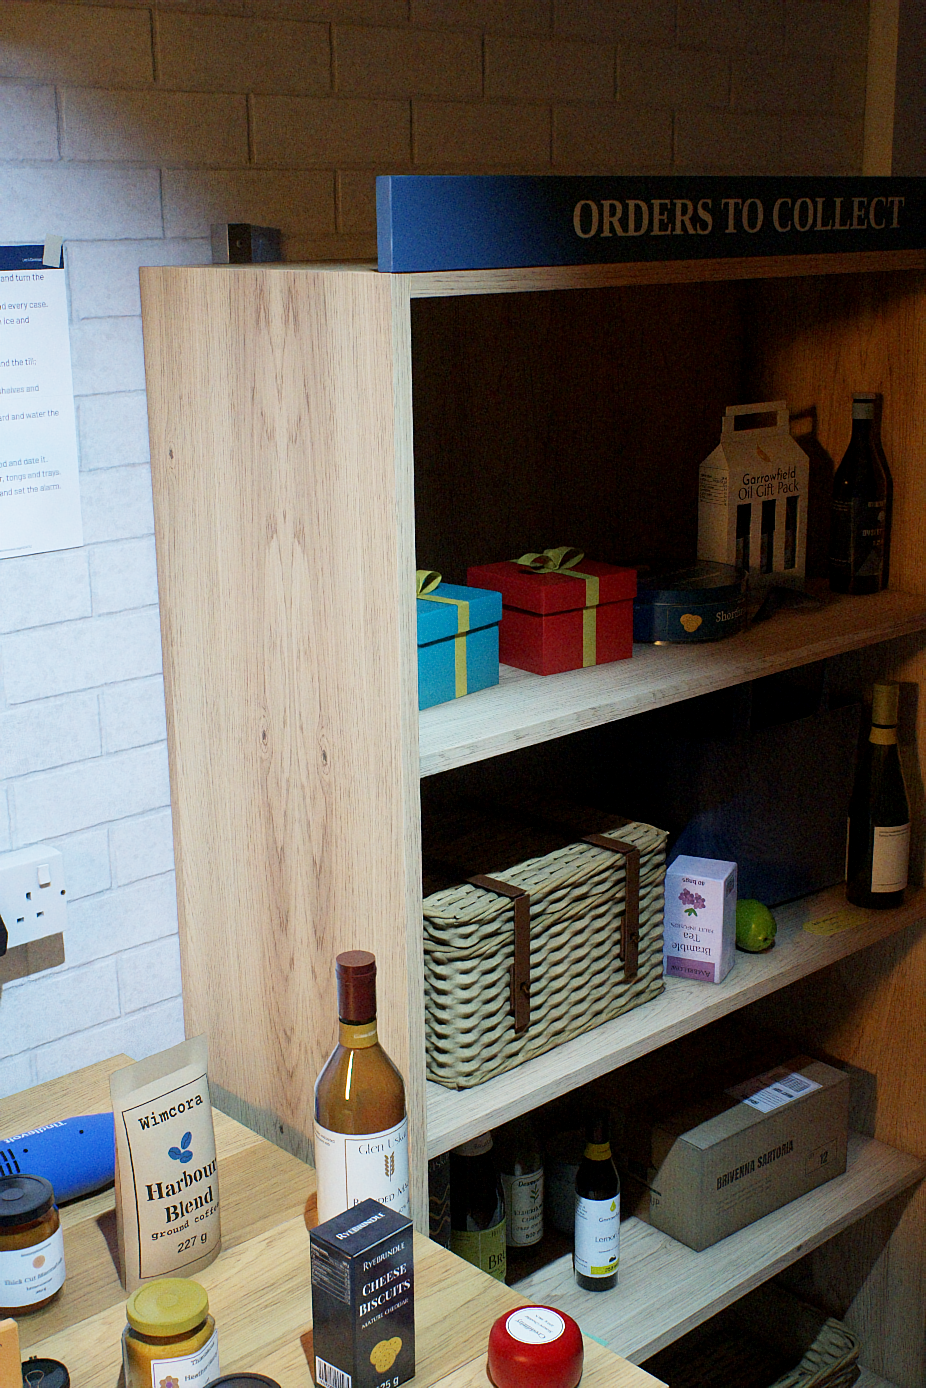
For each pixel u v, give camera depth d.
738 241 1.794
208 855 1.885
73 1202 1.646
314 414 1.608
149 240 1.777
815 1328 2.592
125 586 1.834
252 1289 1.510
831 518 2.292
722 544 2.204
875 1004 2.472
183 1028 1.995
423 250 1.513
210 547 1.772
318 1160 1.493
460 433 2.089
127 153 1.742
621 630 1.969
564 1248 2.263
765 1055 2.446
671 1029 1.990
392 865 1.650
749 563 2.231
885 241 1.967
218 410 1.717
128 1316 1.338
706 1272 2.208
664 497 2.364
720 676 1.931
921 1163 2.452
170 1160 1.490
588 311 2.199
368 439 1.558
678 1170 2.248
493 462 2.135
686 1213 2.251
